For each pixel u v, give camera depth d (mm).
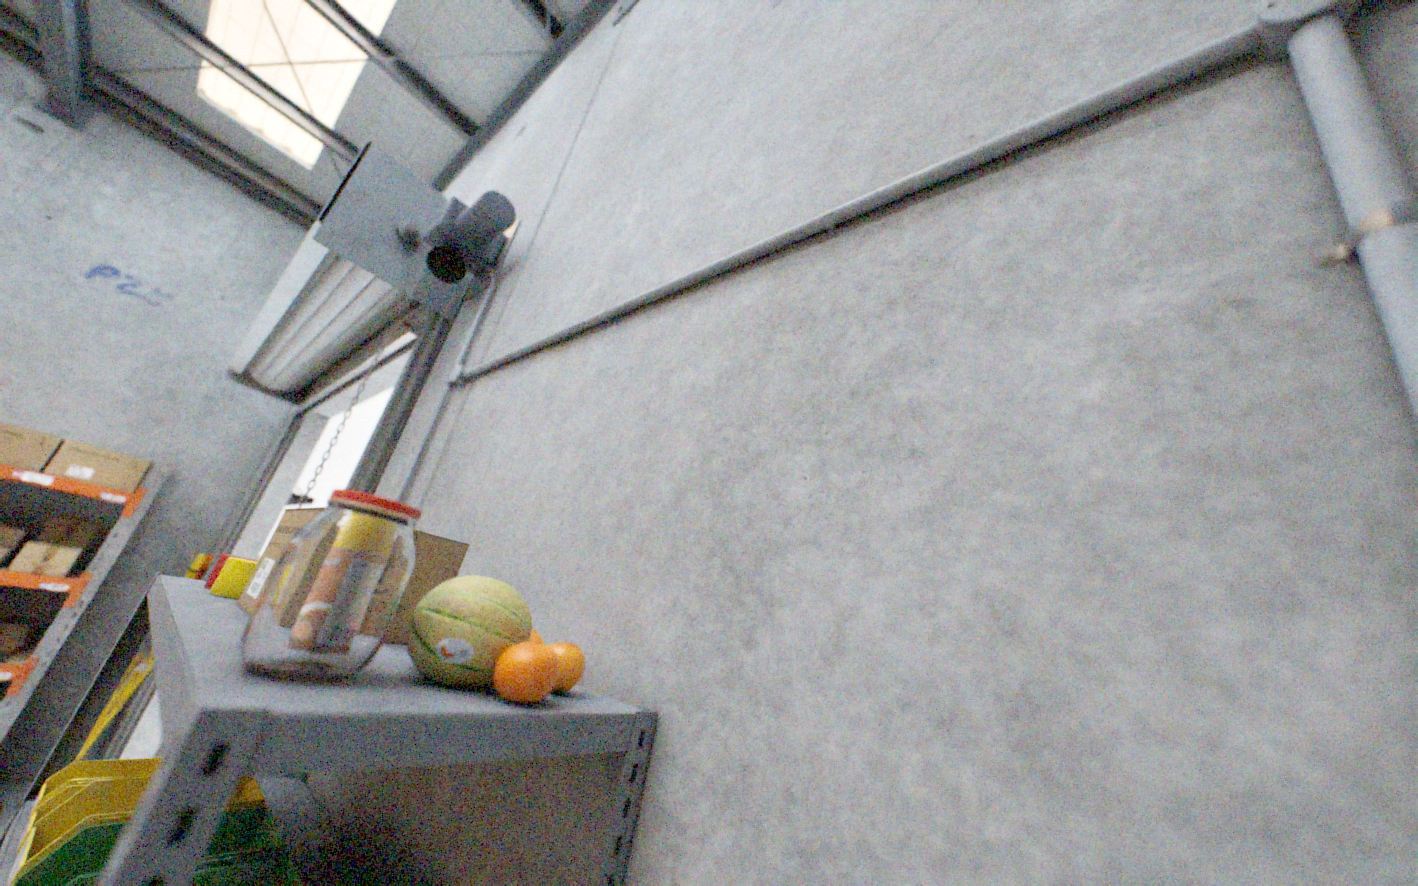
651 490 815
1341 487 342
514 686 511
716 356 848
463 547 851
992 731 409
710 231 1032
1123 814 345
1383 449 337
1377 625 310
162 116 4035
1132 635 379
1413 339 329
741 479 698
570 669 619
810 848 459
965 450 515
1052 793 372
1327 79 416
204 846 313
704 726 580
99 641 3714
